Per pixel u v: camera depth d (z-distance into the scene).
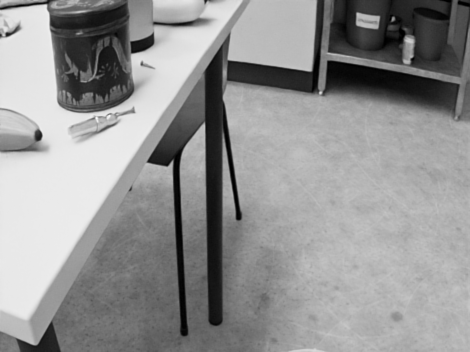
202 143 2.032
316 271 1.447
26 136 0.440
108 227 1.594
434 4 2.536
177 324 1.281
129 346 1.215
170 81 0.586
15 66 0.638
